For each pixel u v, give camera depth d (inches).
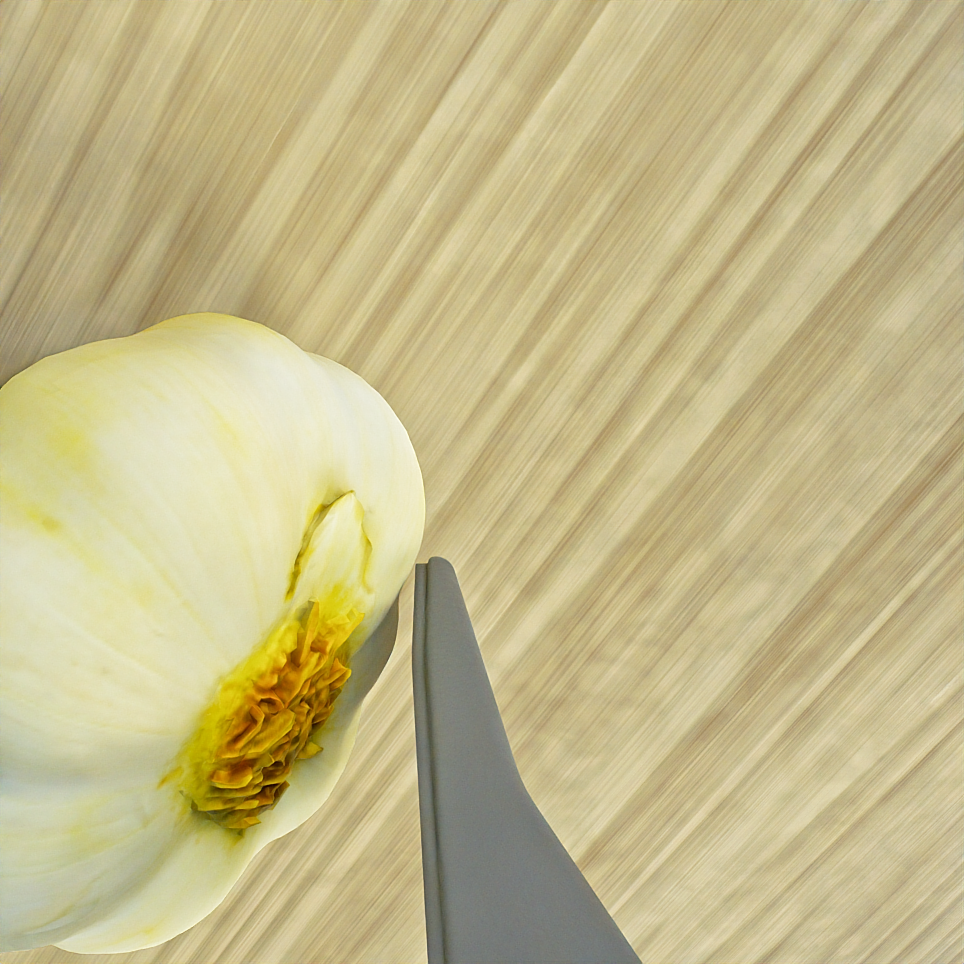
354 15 4.23
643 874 7.09
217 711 3.80
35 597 3.38
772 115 4.78
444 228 4.72
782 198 4.98
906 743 7.00
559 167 4.69
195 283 4.60
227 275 4.62
